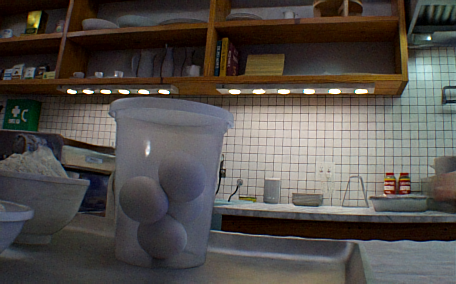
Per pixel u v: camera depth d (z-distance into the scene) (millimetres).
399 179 2167
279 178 2398
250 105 2566
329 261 403
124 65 2870
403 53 2110
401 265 395
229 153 2514
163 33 2563
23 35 3059
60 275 250
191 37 2609
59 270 263
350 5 2347
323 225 1472
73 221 494
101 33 2628
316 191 2325
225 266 354
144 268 312
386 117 2342
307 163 2383
